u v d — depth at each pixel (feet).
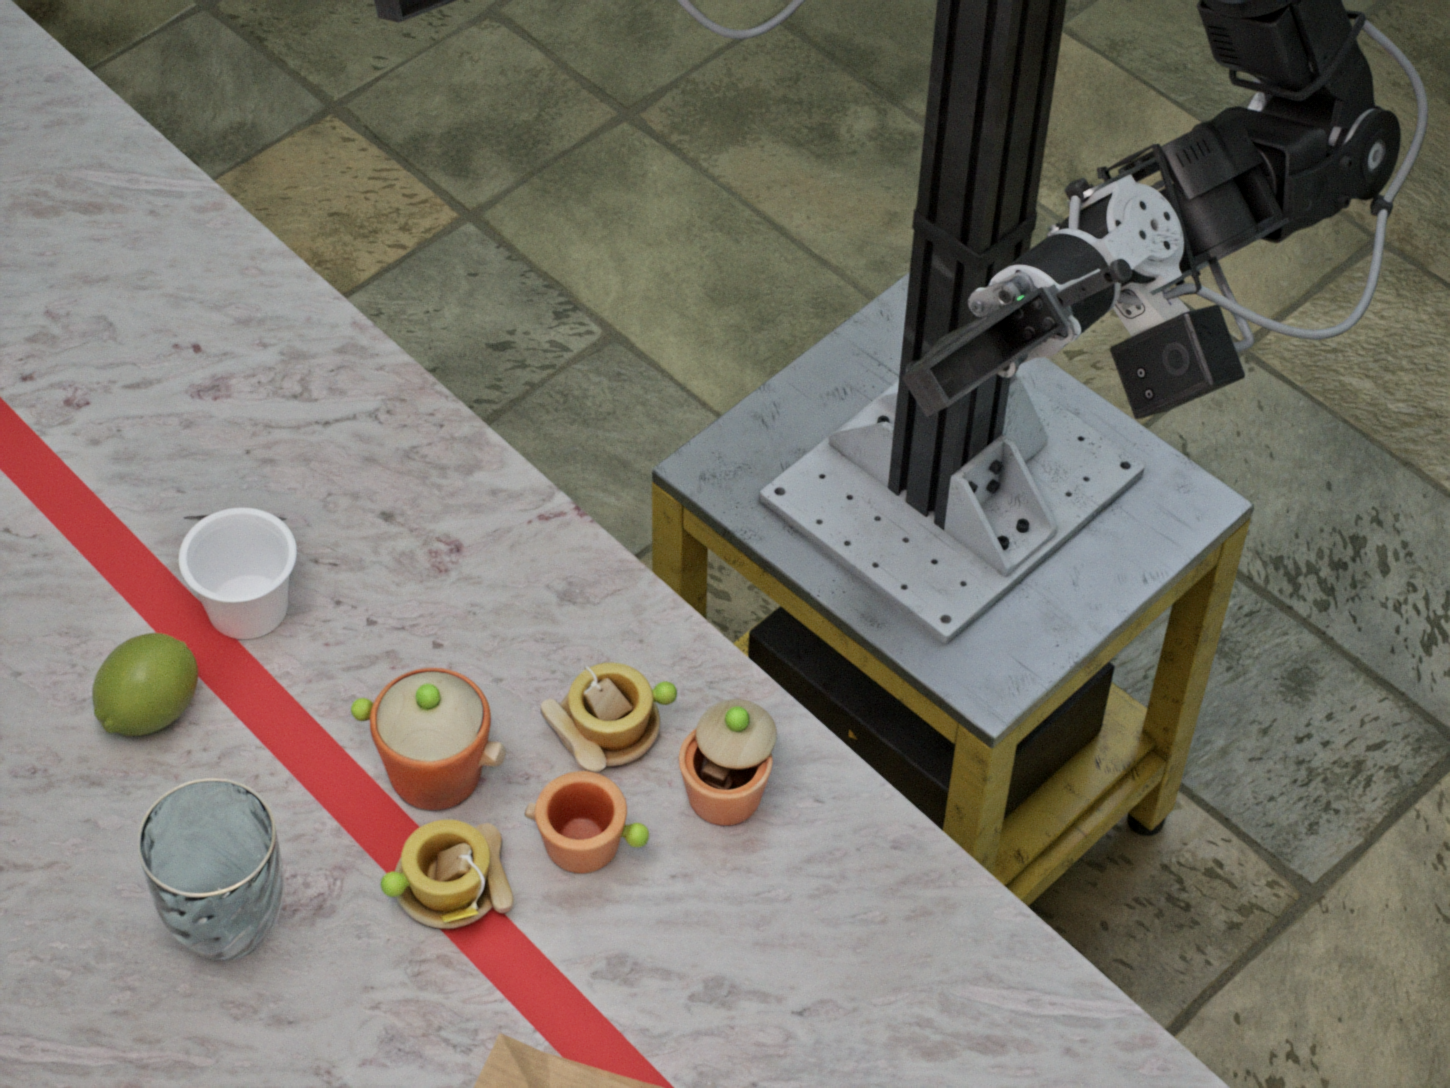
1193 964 8.296
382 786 5.843
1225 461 9.479
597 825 5.754
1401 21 10.845
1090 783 8.097
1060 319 5.101
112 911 5.652
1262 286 9.977
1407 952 8.331
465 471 6.362
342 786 5.841
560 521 6.278
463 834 5.638
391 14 5.684
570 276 9.957
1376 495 9.398
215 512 6.280
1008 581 7.171
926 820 5.811
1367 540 9.280
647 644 6.075
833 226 10.126
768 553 7.256
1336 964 8.303
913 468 7.202
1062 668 7.047
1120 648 7.262
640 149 10.353
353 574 6.179
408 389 6.510
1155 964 8.294
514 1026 5.507
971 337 5.053
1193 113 10.521
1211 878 8.477
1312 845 8.554
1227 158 5.551
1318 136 5.654
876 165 10.319
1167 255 5.364
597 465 9.428
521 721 5.947
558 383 9.648
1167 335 5.396
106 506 6.285
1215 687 8.909
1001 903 5.692
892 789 5.856
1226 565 7.502
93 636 6.067
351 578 6.172
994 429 7.129
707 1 10.856
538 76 10.583
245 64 10.603
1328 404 9.644
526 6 10.821
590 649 6.064
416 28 10.737
